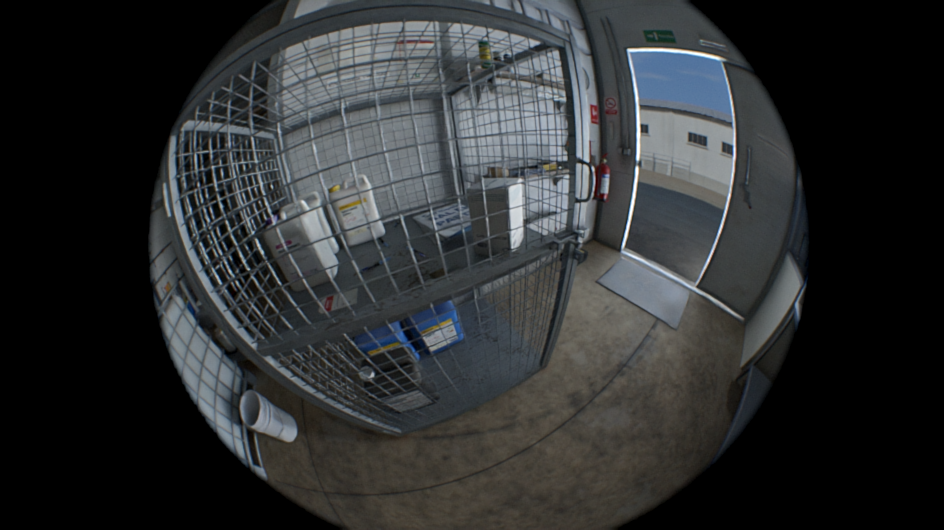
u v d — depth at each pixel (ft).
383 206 3.247
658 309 3.827
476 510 0.797
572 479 1.138
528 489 1.148
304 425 1.755
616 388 2.523
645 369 2.621
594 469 1.184
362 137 2.579
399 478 1.324
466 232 2.299
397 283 1.705
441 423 2.493
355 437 1.947
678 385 1.897
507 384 2.929
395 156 2.993
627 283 4.968
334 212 2.183
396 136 2.849
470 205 1.747
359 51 1.750
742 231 2.071
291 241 1.425
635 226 8.039
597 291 4.984
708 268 3.398
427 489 1.191
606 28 2.585
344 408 1.299
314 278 1.672
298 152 2.095
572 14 2.656
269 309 5.016
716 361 1.696
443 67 2.585
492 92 3.228
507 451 1.925
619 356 3.130
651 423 1.522
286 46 0.245
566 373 3.144
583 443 1.753
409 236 2.568
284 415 1.573
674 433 1.006
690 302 3.574
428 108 2.765
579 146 1.355
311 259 1.598
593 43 3.409
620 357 3.101
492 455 1.879
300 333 0.884
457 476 1.501
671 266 5.118
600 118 4.978
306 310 1.389
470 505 0.909
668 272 4.913
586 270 5.864
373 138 2.676
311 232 1.543
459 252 2.077
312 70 1.514
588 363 3.216
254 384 1.988
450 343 3.836
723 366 1.428
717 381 1.258
